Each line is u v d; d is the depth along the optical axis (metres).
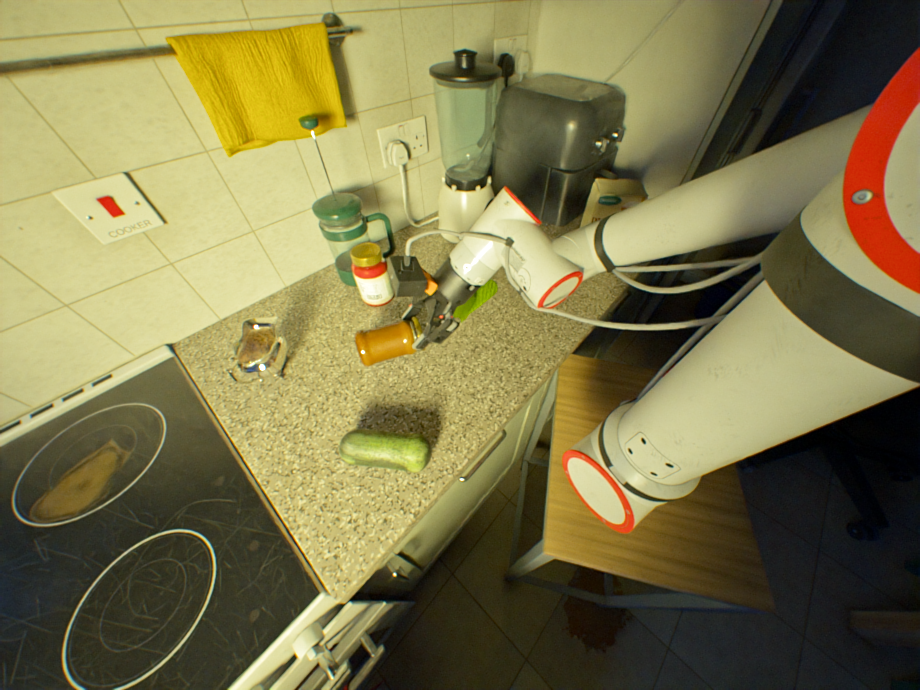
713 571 0.489
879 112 0.114
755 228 0.297
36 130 0.404
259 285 0.717
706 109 0.780
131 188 0.486
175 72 0.464
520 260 0.450
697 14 0.702
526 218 0.464
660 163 0.909
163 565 0.414
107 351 0.575
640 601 0.793
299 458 0.505
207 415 0.550
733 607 0.508
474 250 0.494
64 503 0.458
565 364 0.737
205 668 0.354
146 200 0.508
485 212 0.489
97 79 0.418
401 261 0.503
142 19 0.419
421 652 1.007
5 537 0.430
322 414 0.554
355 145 0.712
